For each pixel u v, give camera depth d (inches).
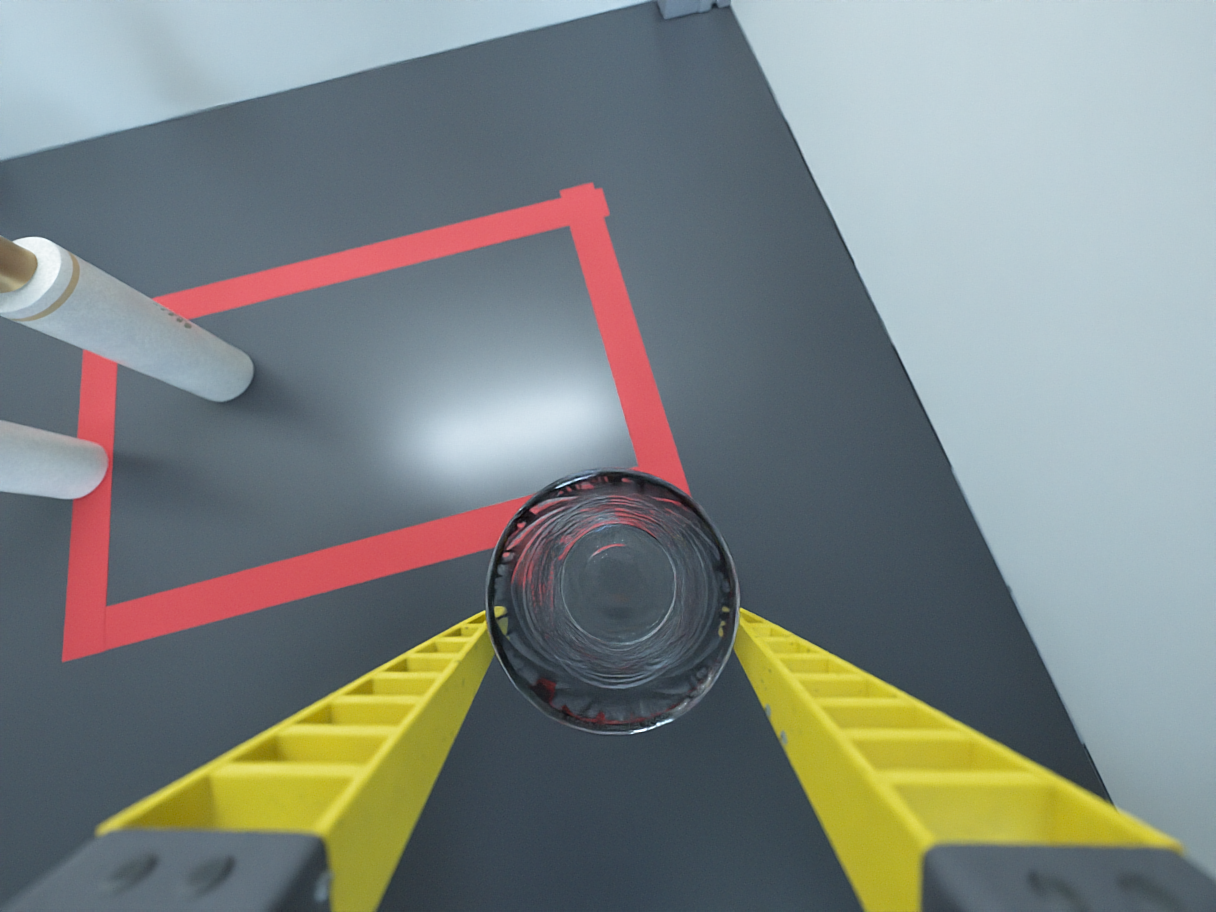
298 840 2.14
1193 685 8.99
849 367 14.66
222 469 14.98
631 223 16.59
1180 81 7.13
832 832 2.93
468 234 16.86
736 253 16.01
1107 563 9.99
